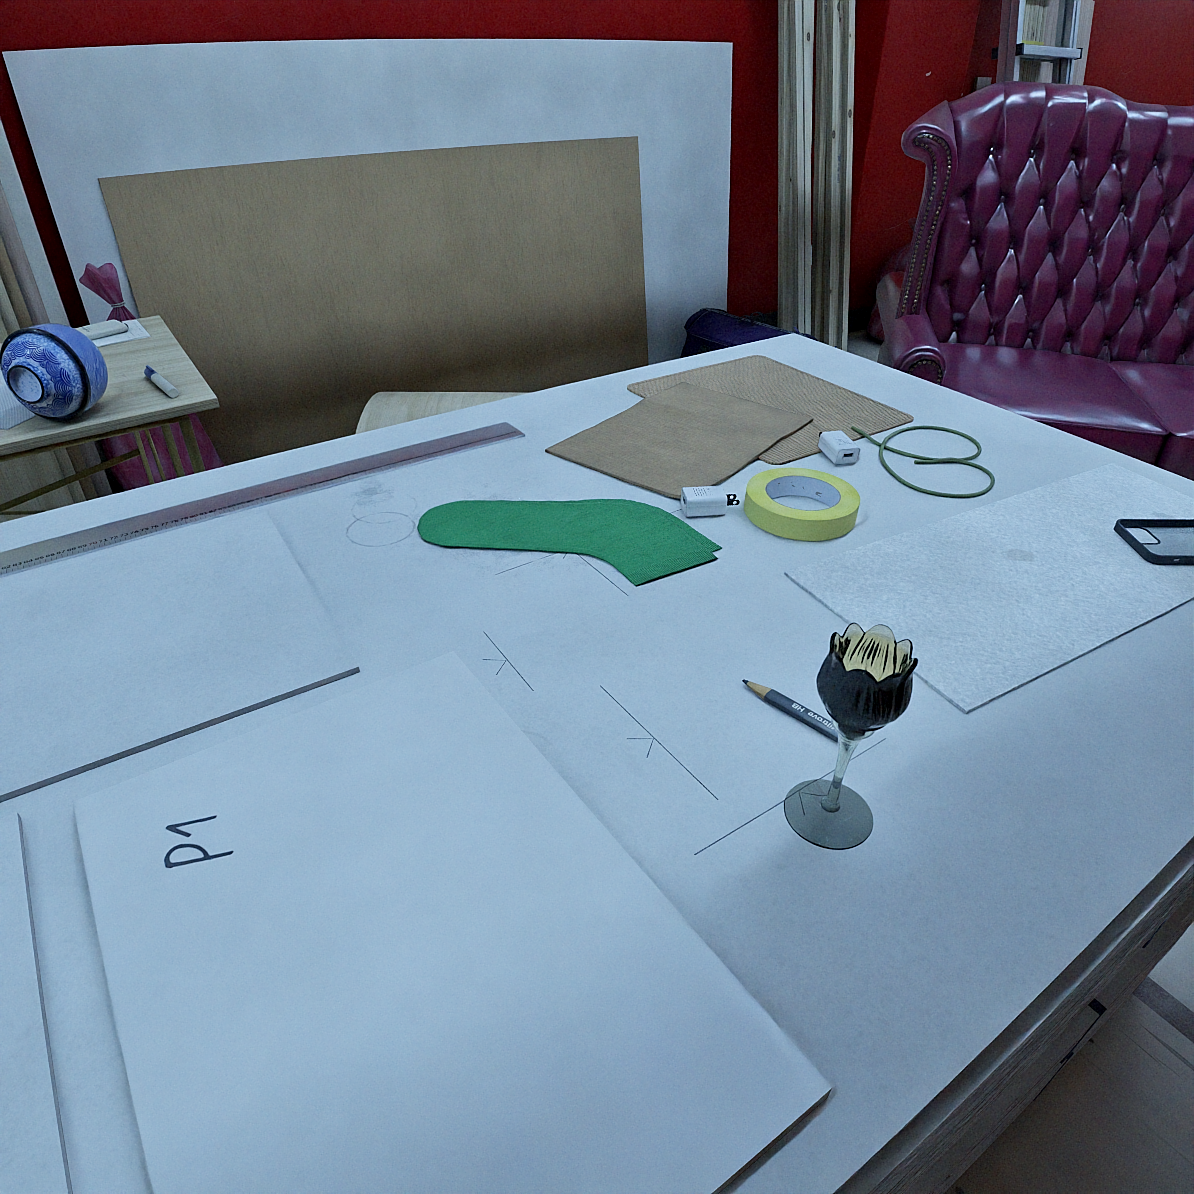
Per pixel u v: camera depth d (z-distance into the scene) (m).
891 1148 0.374
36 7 1.851
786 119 2.952
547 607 0.701
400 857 0.472
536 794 0.512
